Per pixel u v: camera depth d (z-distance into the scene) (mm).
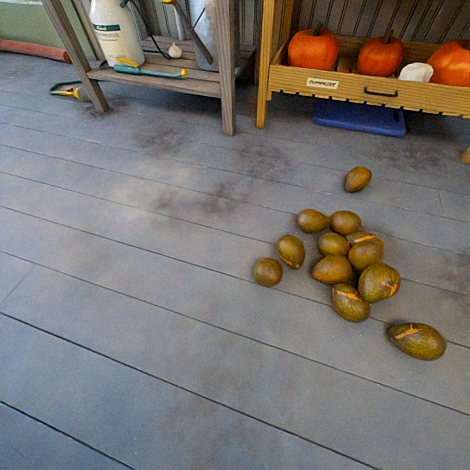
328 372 482
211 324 540
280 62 960
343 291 523
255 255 647
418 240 674
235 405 451
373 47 867
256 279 549
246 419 439
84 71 967
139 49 975
